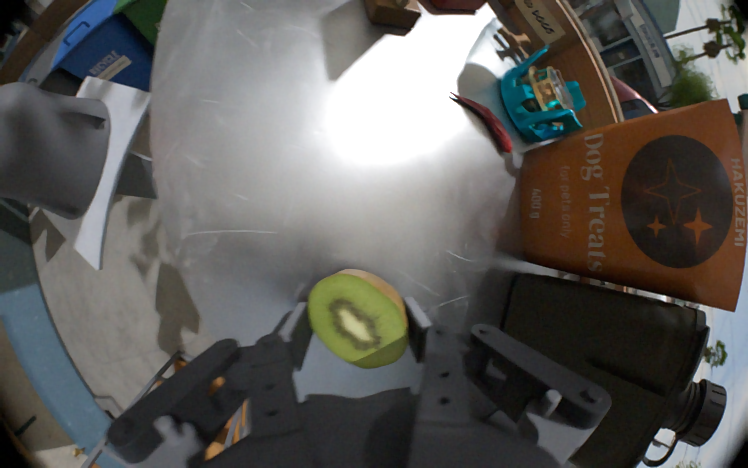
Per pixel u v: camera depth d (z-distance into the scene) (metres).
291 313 0.098
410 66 0.130
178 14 0.060
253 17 0.087
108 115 0.115
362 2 0.113
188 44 0.073
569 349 0.099
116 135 0.134
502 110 0.164
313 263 0.117
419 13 0.109
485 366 0.064
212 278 0.097
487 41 0.160
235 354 0.055
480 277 0.160
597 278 0.108
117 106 0.124
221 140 0.094
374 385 0.134
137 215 0.604
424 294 0.142
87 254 0.119
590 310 0.093
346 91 0.116
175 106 0.079
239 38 0.087
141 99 0.146
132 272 0.594
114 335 0.499
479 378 0.062
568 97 0.128
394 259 0.133
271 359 0.054
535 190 0.157
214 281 0.097
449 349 0.060
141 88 0.393
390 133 0.128
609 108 0.132
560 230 0.135
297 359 0.073
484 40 0.158
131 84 0.330
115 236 0.542
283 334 0.072
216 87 0.088
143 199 0.615
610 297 0.082
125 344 0.533
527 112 0.145
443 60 0.140
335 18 0.108
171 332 0.680
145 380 0.565
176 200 0.087
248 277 0.104
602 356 0.072
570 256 0.127
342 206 0.121
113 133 0.130
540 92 0.131
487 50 0.159
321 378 0.121
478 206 0.155
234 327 0.101
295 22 0.099
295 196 0.111
